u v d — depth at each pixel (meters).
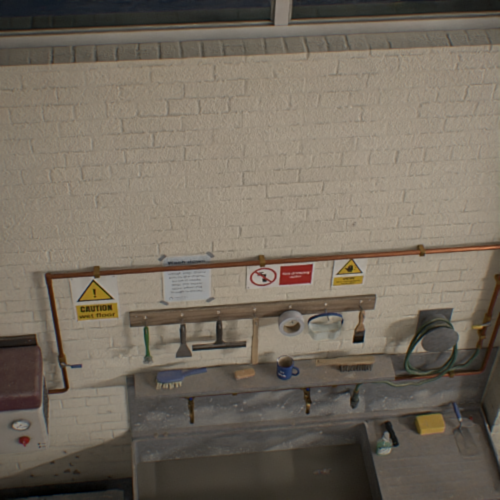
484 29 3.747
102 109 3.673
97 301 4.423
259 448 5.356
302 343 4.830
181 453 5.296
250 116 3.782
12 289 4.306
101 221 4.081
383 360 4.921
